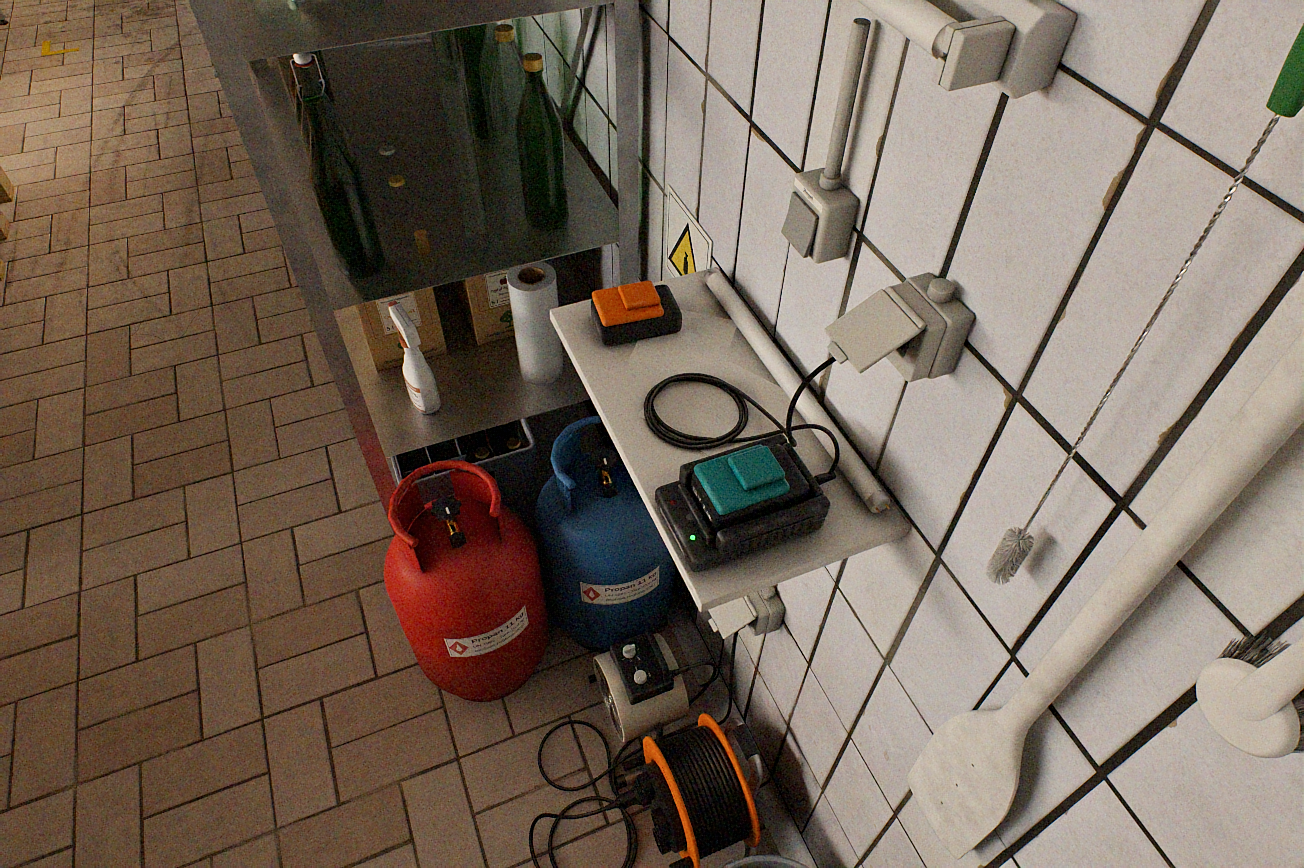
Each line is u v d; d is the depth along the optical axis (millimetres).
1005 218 672
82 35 4019
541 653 1849
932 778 994
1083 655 677
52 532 2168
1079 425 662
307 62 1257
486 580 1559
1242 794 617
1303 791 568
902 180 779
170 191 3181
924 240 775
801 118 910
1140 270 569
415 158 1637
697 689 1913
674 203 1317
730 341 1130
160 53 3909
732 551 880
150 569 2101
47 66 3812
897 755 1147
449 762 1800
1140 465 617
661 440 1014
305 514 2215
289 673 1925
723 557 880
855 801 1342
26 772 1773
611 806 1604
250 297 2786
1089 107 570
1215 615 594
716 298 1188
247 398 2485
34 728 1834
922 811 1046
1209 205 511
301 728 1842
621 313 1095
